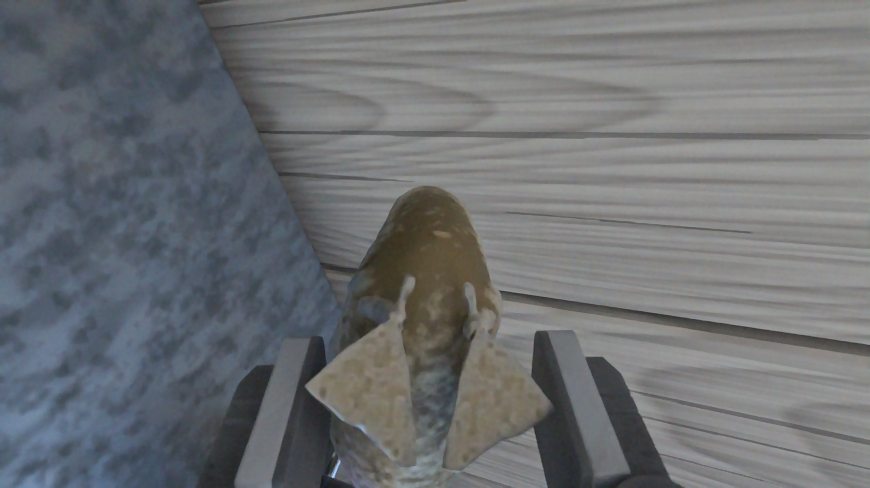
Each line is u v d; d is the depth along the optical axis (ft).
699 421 0.943
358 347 0.315
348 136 0.895
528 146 0.764
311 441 0.335
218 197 0.854
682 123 0.655
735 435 0.927
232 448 0.305
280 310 0.987
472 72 0.730
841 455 0.855
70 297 0.687
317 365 0.359
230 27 0.859
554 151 0.751
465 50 0.715
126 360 0.756
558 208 0.806
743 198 0.680
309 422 0.331
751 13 0.558
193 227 0.823
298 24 0.801
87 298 0.705
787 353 0.781
